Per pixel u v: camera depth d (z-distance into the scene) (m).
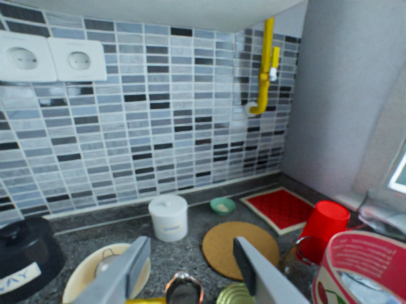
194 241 0.440
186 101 0.473
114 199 0.496
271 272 0.062
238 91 0.520
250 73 0.512
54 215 0.443
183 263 0.378
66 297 0.300
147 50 0.391
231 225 0.487
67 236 0.439
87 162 0.432
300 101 0.584
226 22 0.370
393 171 0.412
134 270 0.066
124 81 0.399
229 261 0.376
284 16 0.484
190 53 0.430
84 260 0.377
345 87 0.447
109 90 0.393
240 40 0.463
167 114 0.467
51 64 0.303
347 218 0.315
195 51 0.432
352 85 0.432
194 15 0.332
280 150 0.680
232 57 0.474
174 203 0.444
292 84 0.587
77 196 0.452
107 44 0.357
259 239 0.435
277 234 0.458
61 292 0.319
